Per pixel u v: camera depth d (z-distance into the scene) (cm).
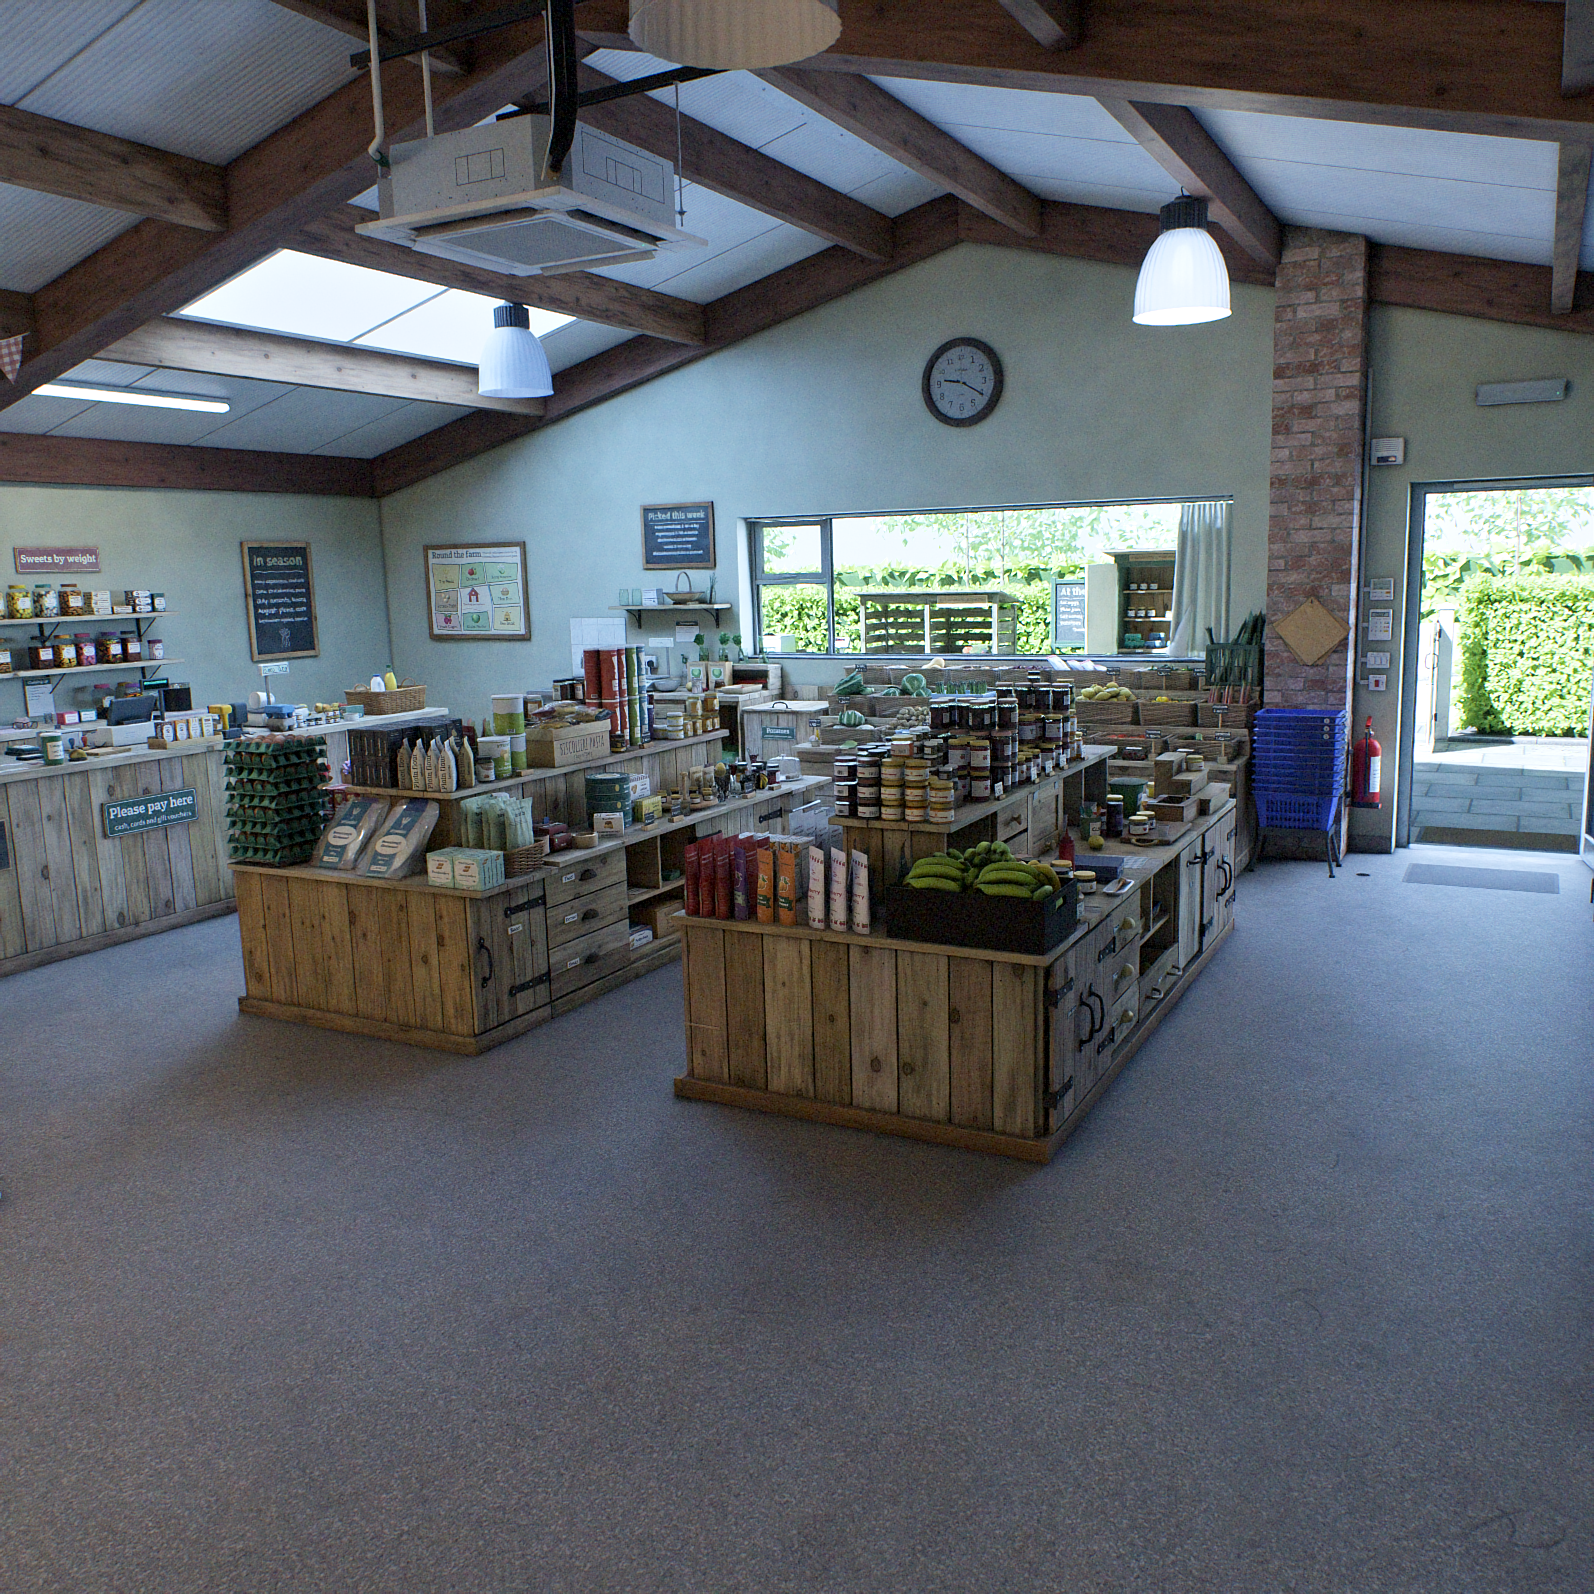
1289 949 609.0
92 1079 489.7
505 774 561.9
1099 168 693.9
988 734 495.3
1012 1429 278.4
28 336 663.8
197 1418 289.5
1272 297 776.4
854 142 733.7
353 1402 293.6
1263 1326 312.9
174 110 540.9
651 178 515.1
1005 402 858.6
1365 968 578.3
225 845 725.7
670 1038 515.8
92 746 709.6
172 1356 313.0
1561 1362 296.0
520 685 1078.1
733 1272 343.4
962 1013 408.7
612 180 494.0
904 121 641.7
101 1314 331.8
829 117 591.4
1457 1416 278.6
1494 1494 255.4
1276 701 778.4
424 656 1120.4
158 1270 352.3
